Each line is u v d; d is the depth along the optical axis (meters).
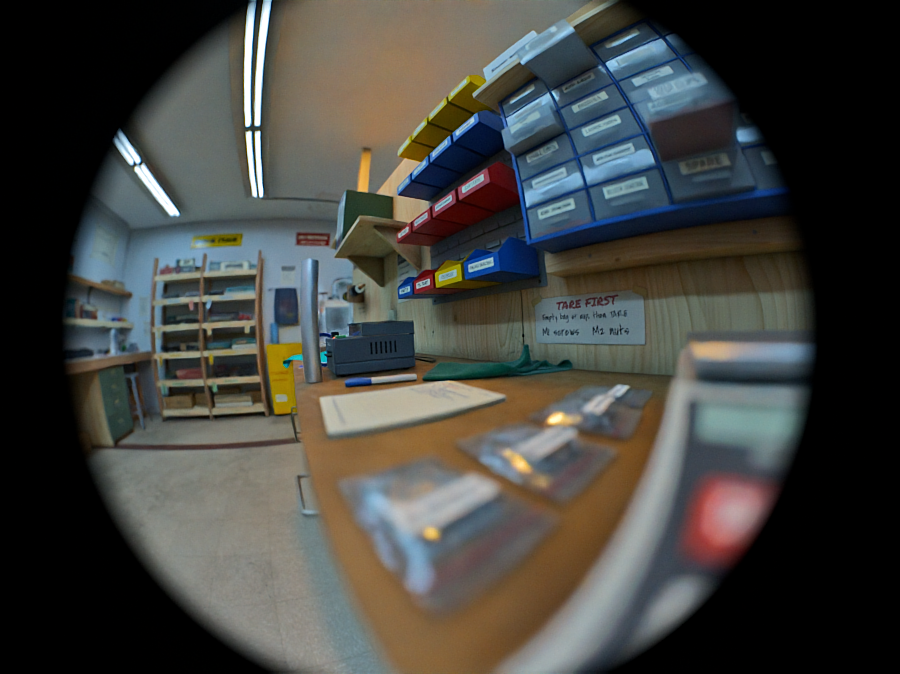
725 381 0.064
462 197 0.524
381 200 1.155
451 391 0.353
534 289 0.553
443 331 0.873
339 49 0.723
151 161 0.784
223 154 1.273
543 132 0.303
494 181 0.456
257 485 1.154
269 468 1.406
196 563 0.371
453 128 0.666
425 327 0.973
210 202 1.889
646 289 0.332
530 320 0.569
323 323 3.197
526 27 0.596
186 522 0.560
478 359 0.730
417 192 0.814
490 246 0.648
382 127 1.608
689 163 0.136
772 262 0.116
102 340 1.018
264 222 2.807
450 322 0.837
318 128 1.444
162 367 1.893
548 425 0.214
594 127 0.239
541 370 0.479
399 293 0.817
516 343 0.609
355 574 0.063
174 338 2.029
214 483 1.000
